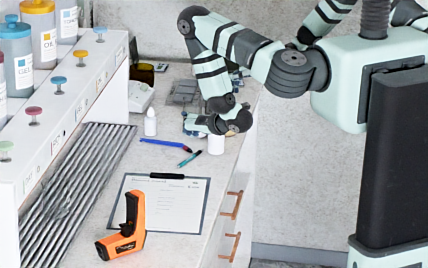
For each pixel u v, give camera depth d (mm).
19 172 2247
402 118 2469
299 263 4144
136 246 2525
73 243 2581
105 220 2682
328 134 3887
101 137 3136
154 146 3077
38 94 2643
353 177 3940
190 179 2873
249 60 2584
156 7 3829
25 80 2624
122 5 3858
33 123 2468
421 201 2609
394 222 2604
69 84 2700
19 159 2305
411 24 2719
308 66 2519
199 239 2587
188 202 2754
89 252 2541
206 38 2667
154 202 2757
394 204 2578
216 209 2724
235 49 2611
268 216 4102
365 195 2593
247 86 3486
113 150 3027
